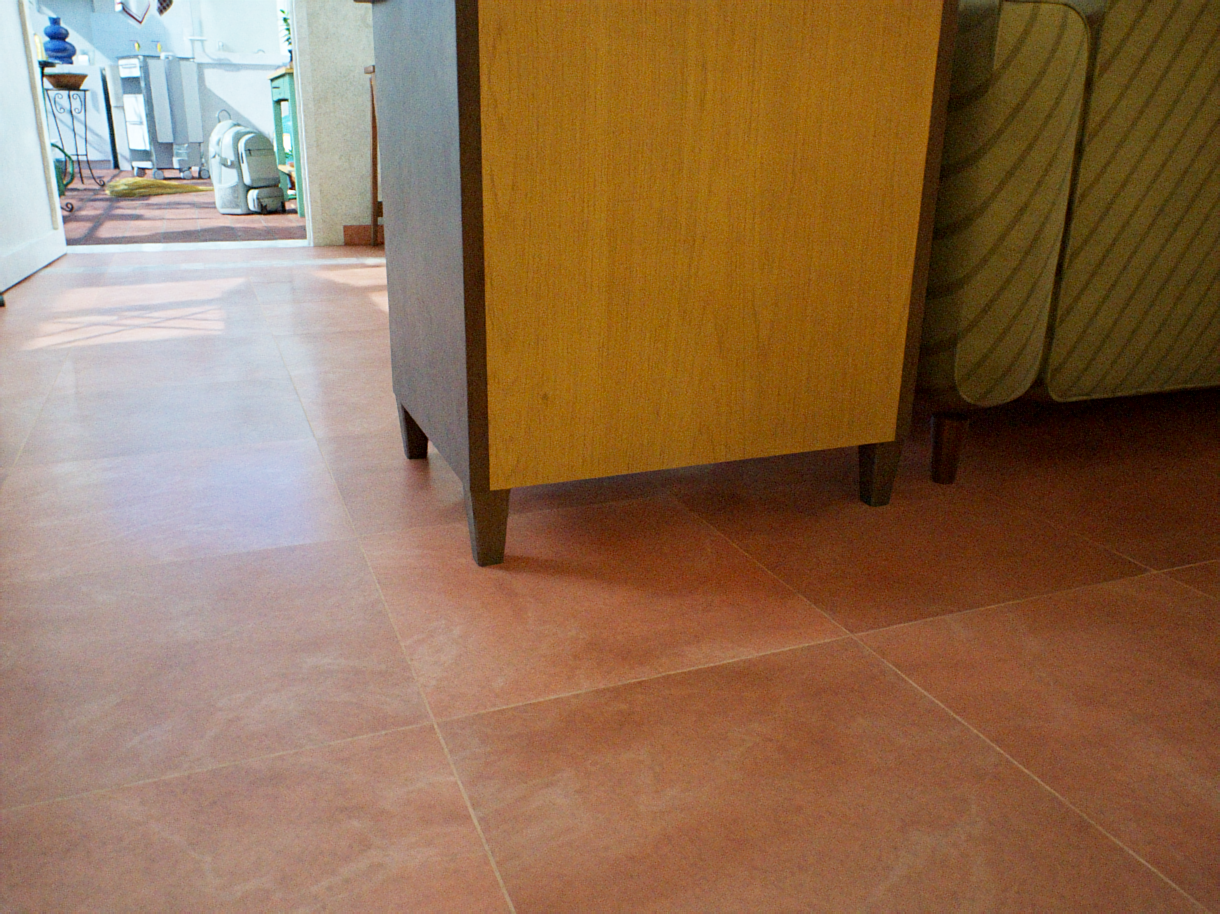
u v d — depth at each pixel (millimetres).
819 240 1100
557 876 634
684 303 1060
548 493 1287
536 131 946
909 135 1104
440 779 725
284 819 681
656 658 894
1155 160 1239
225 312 2446
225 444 1460
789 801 707
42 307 2473
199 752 752
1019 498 1295
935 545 1145
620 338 1044
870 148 1090
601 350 1040
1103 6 1161
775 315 1108
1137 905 617
